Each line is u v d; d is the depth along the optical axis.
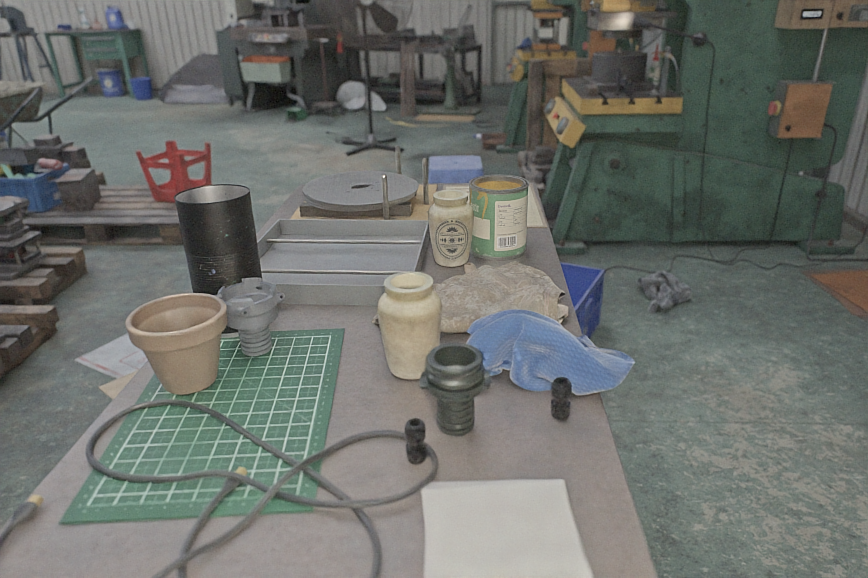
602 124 3.093
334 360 0.859
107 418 0.758
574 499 0.623
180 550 0.570
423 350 0.794
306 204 1.386
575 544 0.565
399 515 0.609
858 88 3.078
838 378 2.294
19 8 8.850
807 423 2.067
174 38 8.911
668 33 3.370
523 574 0.528
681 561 1.590
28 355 2.558
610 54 3.229
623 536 0.580
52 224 3.625
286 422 0.739
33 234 2.988
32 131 6.742
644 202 3.323
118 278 3.235
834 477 1.843
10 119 4.877
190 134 6.421
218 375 0.832
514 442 0.702
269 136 6.250
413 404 0.770
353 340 0.912
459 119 6.801
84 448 0.709
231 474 0.635
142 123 7.012
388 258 1.175
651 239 3.407
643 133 3.221
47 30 8.967
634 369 2.376
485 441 0.705
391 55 8.859
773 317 2.714
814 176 4.058
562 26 8.129
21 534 0.598
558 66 4.891
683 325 2.669
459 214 1.091
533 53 5.237
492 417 0.743
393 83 7.818
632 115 3.068
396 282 0.808
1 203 2.953
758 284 3.007
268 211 4.152
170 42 8.936
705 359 2.427
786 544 1.630
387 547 0.575
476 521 0.592
